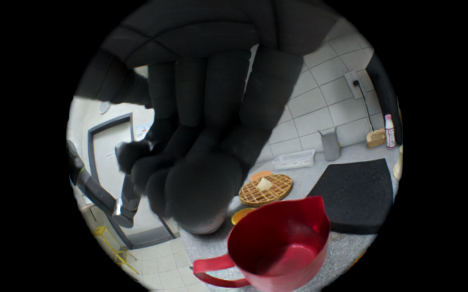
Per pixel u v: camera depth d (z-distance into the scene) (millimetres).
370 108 143
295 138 504
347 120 267
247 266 62
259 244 90
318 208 64
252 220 86
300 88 405
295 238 89
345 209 70
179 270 387
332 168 190
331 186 139
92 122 441
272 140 621
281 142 576
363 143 201
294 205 79
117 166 846
